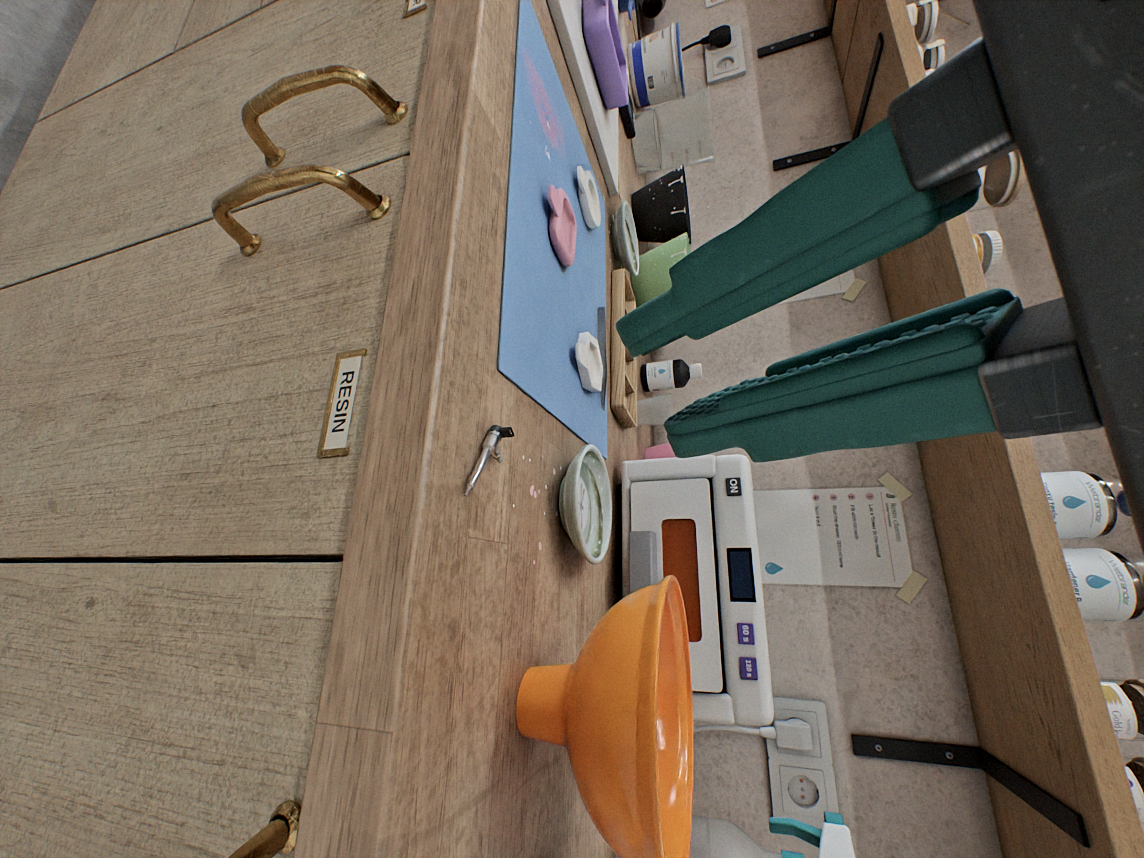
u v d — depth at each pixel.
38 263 0.483
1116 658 0.557
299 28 0.446
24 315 0.458
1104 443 0.620
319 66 0.412
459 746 0.205
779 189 0.889
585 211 0.463
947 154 0.057
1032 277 0.705
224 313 0.348
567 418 0.374
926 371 0.071
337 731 0.175
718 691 0.410
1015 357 0.062
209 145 0.436
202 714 0.247
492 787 0.229
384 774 0.165
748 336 0.824
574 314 0.415
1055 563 0.430
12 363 0.436
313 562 0.254
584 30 0.484
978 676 0.560
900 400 0.075
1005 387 0.063
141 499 0.316
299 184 0.301
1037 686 0.447
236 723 0.239
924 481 0.673
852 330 0.769
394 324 0.229
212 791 0.232
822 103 0.914
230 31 0.497
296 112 0.401
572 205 0.436
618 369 0.534
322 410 0.285
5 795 0.277
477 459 0.239
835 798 0.596
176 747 0.247
